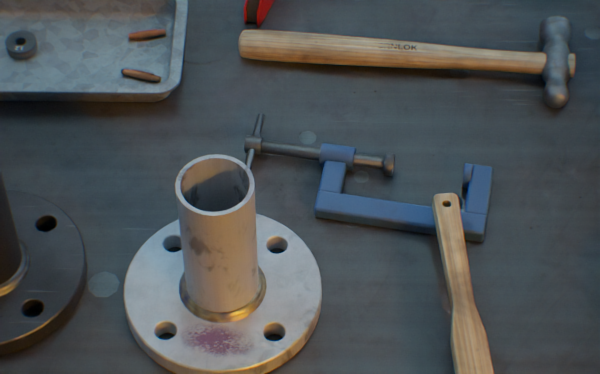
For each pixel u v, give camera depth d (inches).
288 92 53.78
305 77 54.25
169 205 50.42
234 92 53.79
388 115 53.02
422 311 47.55
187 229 43.55
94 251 49.17
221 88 53.92
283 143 51.33
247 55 54.39
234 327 46.25
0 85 52.46
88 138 52.40
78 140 52.34
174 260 47.94
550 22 54.38
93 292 48.09
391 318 47.38
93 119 52.98
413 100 53.49
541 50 55.08
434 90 53.80
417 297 47.90
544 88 53.83
